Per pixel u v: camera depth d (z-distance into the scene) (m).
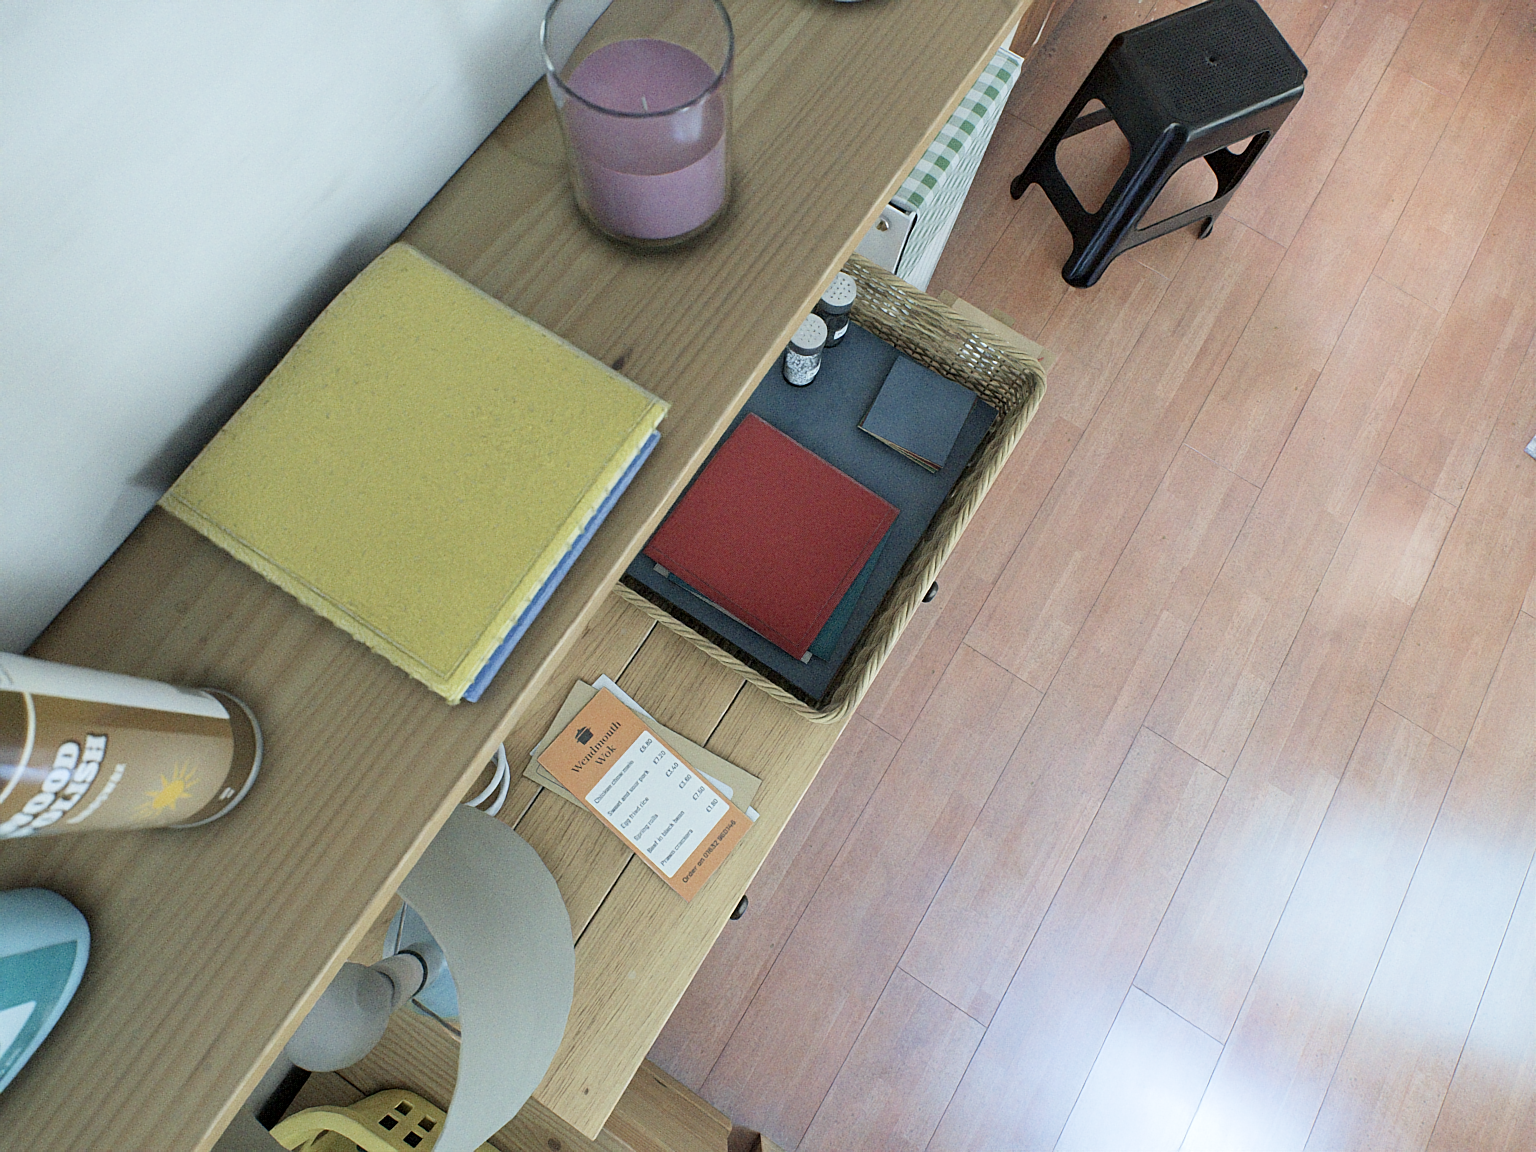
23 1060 0.310
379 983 0.478
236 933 0.331
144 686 0.293
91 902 0.331
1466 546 1.821
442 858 0.482
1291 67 1.585
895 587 0.895
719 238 0.419
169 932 0.330
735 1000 1.531
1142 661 1.723
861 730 1.661
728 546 0.867
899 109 0.443
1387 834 1.660
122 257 0.296
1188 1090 1.529
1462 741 1.714
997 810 1.636
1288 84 1.575
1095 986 1.565
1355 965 1.596
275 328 0.376
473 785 0.837
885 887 1.591
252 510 0.348
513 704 0.358
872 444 0.917
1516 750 1.715
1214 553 1.789
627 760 0.844
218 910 0.333
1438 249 2.009
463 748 0.352
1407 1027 1.573
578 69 0.373
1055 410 1.855
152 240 0.302
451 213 0.415
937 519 0.920
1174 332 1.918
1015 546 1.772
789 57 0.448
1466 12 2.199
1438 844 1.660
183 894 0.334
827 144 0.436
